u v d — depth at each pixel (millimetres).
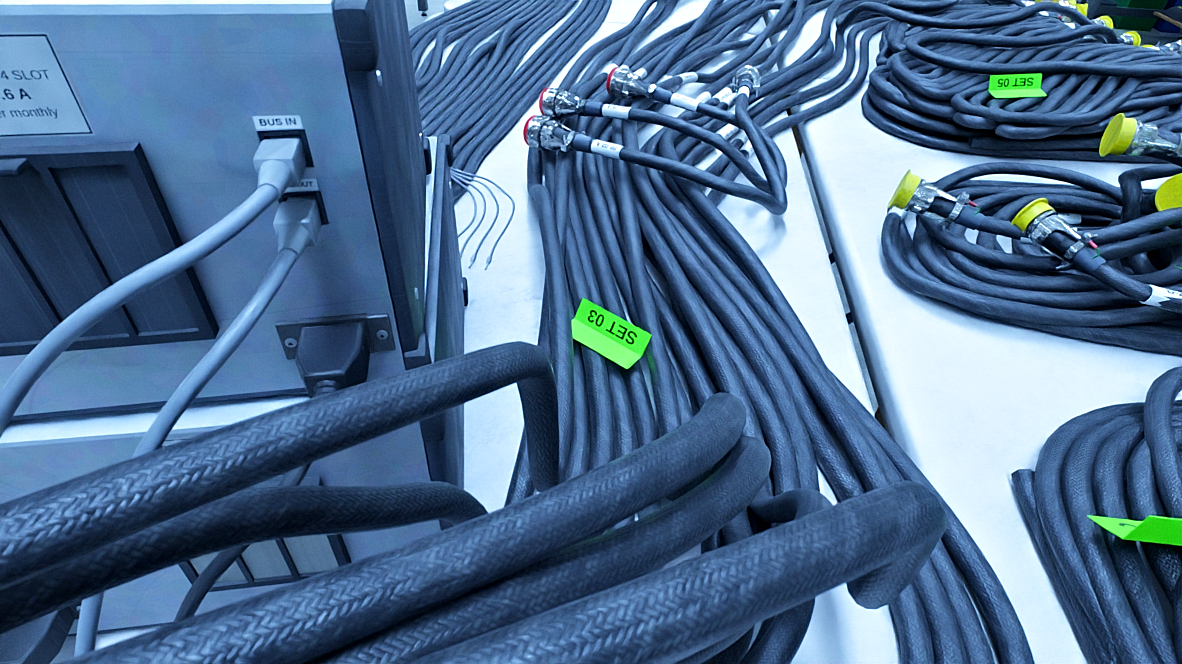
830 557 173
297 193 261
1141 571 438
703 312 605
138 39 217
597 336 611
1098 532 458
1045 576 473
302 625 146
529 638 135
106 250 256
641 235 765
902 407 601
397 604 158
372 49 230
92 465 319
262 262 277
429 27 1374
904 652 415
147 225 253
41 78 219
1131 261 762
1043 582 470
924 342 671
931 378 630
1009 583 468
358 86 239
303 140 248
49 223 245
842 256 818
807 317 695
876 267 774
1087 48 1164
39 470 316
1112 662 404
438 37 1275
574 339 625
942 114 1016
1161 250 778
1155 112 1027
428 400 217
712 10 1445
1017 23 1252
